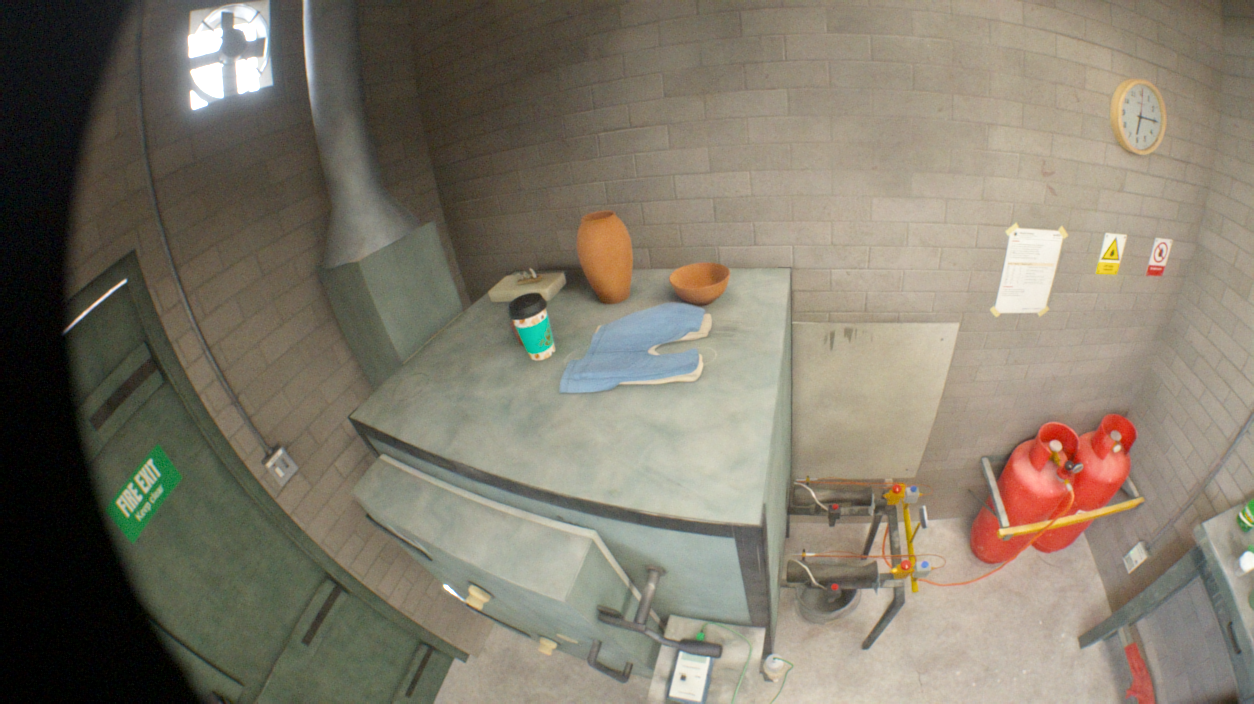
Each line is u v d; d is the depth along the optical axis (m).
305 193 0.690
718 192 1.148
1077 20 0.723
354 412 0.630
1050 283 1.110
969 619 1.235
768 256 1.219
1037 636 1.045
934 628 1.243
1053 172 0.953
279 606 0.386
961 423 1.430
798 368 1.358
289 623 0.389
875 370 1.322
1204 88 0.657
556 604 0.452
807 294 1.260
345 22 0.522
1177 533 0.783
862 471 1.575
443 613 1.007
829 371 1.348
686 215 1.193
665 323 0.896
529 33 0.968
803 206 1.133
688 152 1.103
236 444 0.415
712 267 1.054
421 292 0.883
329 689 0.378
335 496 0.720
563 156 1.150
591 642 0.588
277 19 0.417
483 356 0.840
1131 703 0.524
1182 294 1.000
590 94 1.050
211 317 0.387
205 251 0.365
